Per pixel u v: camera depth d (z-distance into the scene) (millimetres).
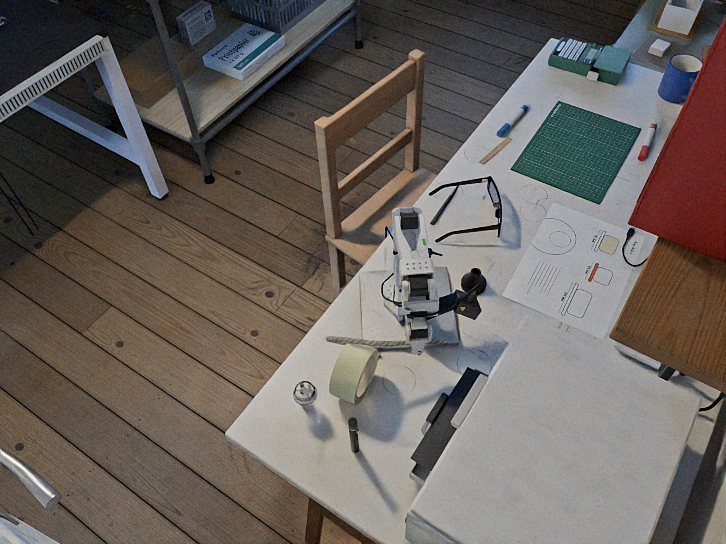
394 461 1070
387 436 1097
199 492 1784
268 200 2468
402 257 1017
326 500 1033
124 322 2141
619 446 918
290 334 2093
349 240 1746
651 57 1797
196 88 2546
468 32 3125
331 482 1051
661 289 556
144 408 1946
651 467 898
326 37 2784
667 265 572
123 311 2169
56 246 2356
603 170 1472
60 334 2119
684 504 1013
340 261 1848
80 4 3391
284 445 1092
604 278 1287
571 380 984
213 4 3352
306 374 1175
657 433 928
